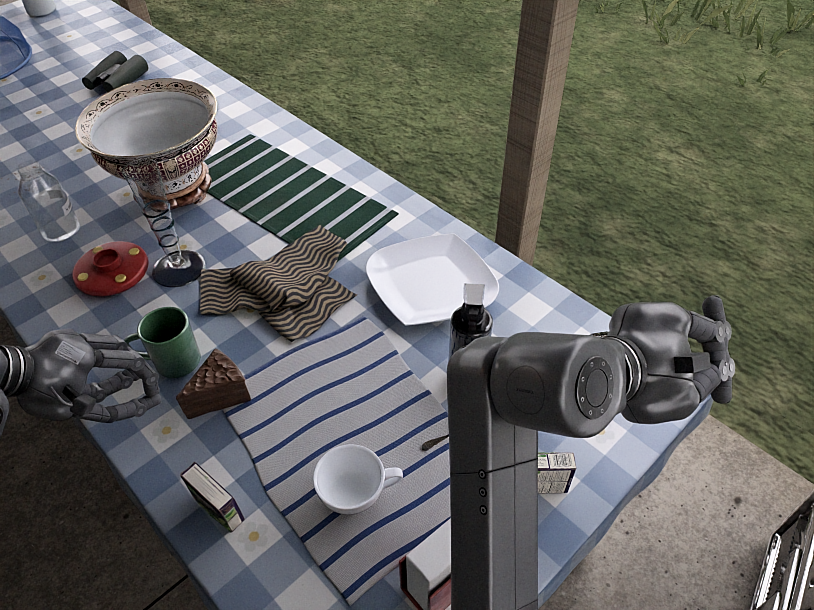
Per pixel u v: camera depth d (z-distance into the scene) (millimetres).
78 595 1600
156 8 3904
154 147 1416
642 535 1682
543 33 1406
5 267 1301
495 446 545
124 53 1893
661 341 569
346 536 924
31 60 1877
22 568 1645
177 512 951
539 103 1519
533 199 1753
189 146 1275
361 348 1149
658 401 577
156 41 1939
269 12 3837
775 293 2282
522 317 1193
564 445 1016
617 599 1577
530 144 1608
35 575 1633
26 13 2091
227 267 1291
